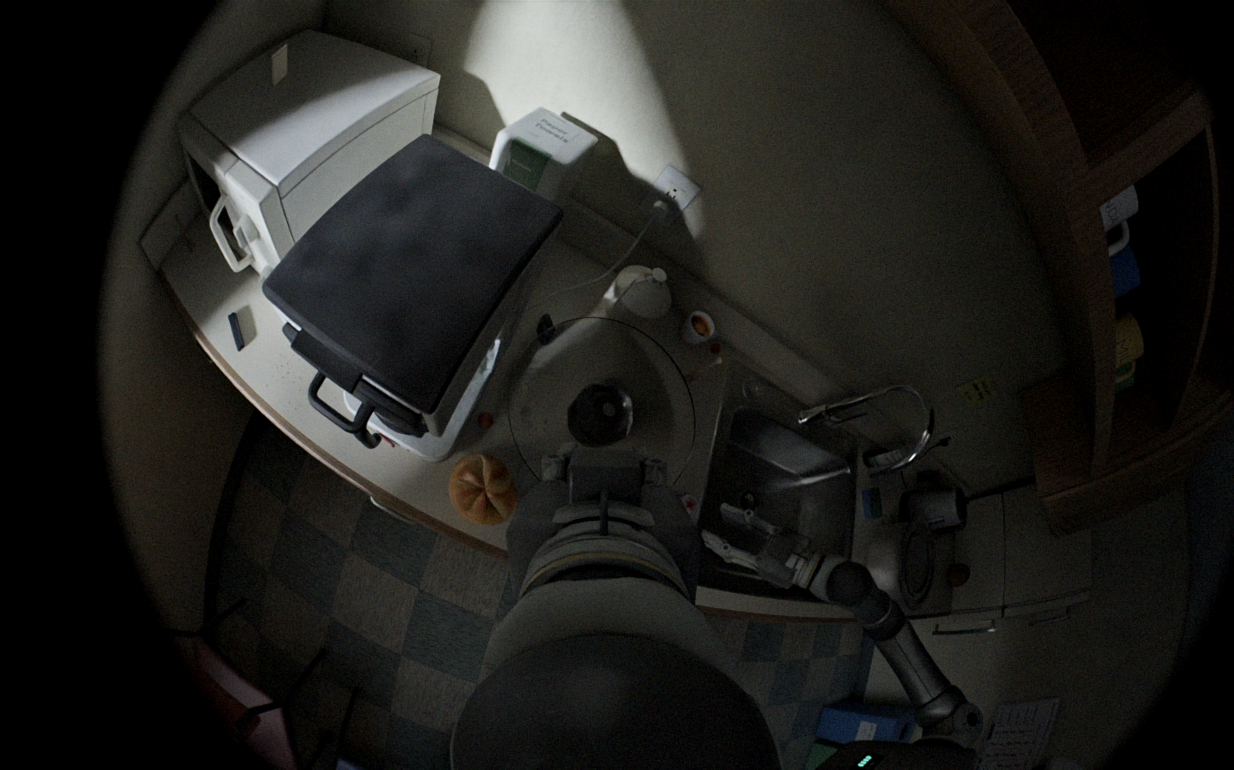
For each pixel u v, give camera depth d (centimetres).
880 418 98.1
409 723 57.4
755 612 62.6
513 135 39.1
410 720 58.5
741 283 73.4
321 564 69.3
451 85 45.2
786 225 59.6
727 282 74.1
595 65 42.2
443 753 56.7
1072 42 10.9
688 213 62.6
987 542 115.7
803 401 95.4
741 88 42.0
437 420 24.1
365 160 33.1
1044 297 50.4
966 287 57.1
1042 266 45.8
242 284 28.5
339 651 57.1
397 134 36.7
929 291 61.1
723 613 59.0
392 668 67.4
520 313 47.1
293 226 25.0
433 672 76.2
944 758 20.7
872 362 82.5
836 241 59.3
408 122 37.3
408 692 65.6
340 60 25.1
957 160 39.6
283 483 70.3
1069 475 50.6
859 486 96.7
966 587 112.1
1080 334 34.6
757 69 39.1
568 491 14.2
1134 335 24.0
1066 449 54.1
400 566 89.1
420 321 22.1
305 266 17.0
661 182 57.8
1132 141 7.2
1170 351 22.4
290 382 32.8
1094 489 43.7
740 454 98.6
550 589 9.0
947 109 34.1
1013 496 115.2
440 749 57.3
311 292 17.0
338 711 40.3
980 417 88.4
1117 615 50.2
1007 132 22.8
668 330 78.4
